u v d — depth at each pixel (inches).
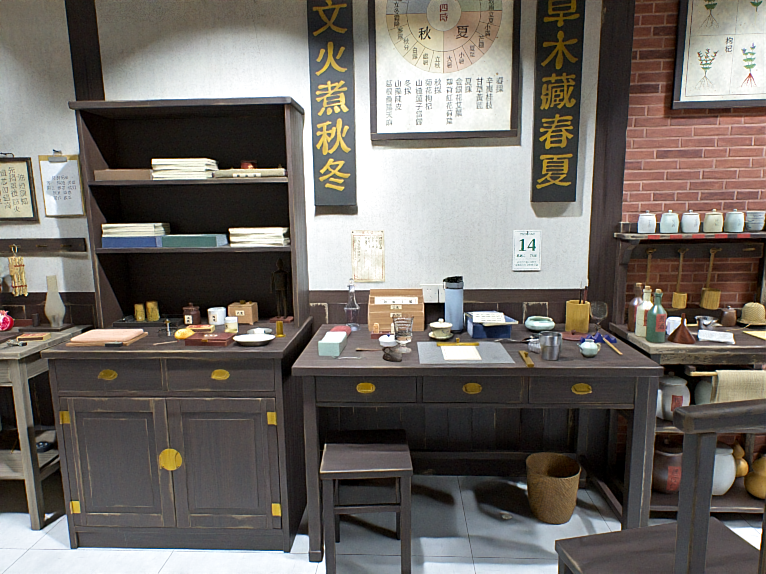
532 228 92.46
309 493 75.28
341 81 88.69
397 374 70.38
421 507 90.64
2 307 100.36
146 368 75.52
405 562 70.56
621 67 87.21
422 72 88.62
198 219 94.12
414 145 91.17
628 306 93.87
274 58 90.02
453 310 86.70
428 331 89.64
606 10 85.90
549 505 84.32
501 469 100.32
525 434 98.90
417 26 87.46
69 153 94.65
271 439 76.29
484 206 92.27
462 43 87.52
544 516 85.41
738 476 91.19
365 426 100.36
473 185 91.77
